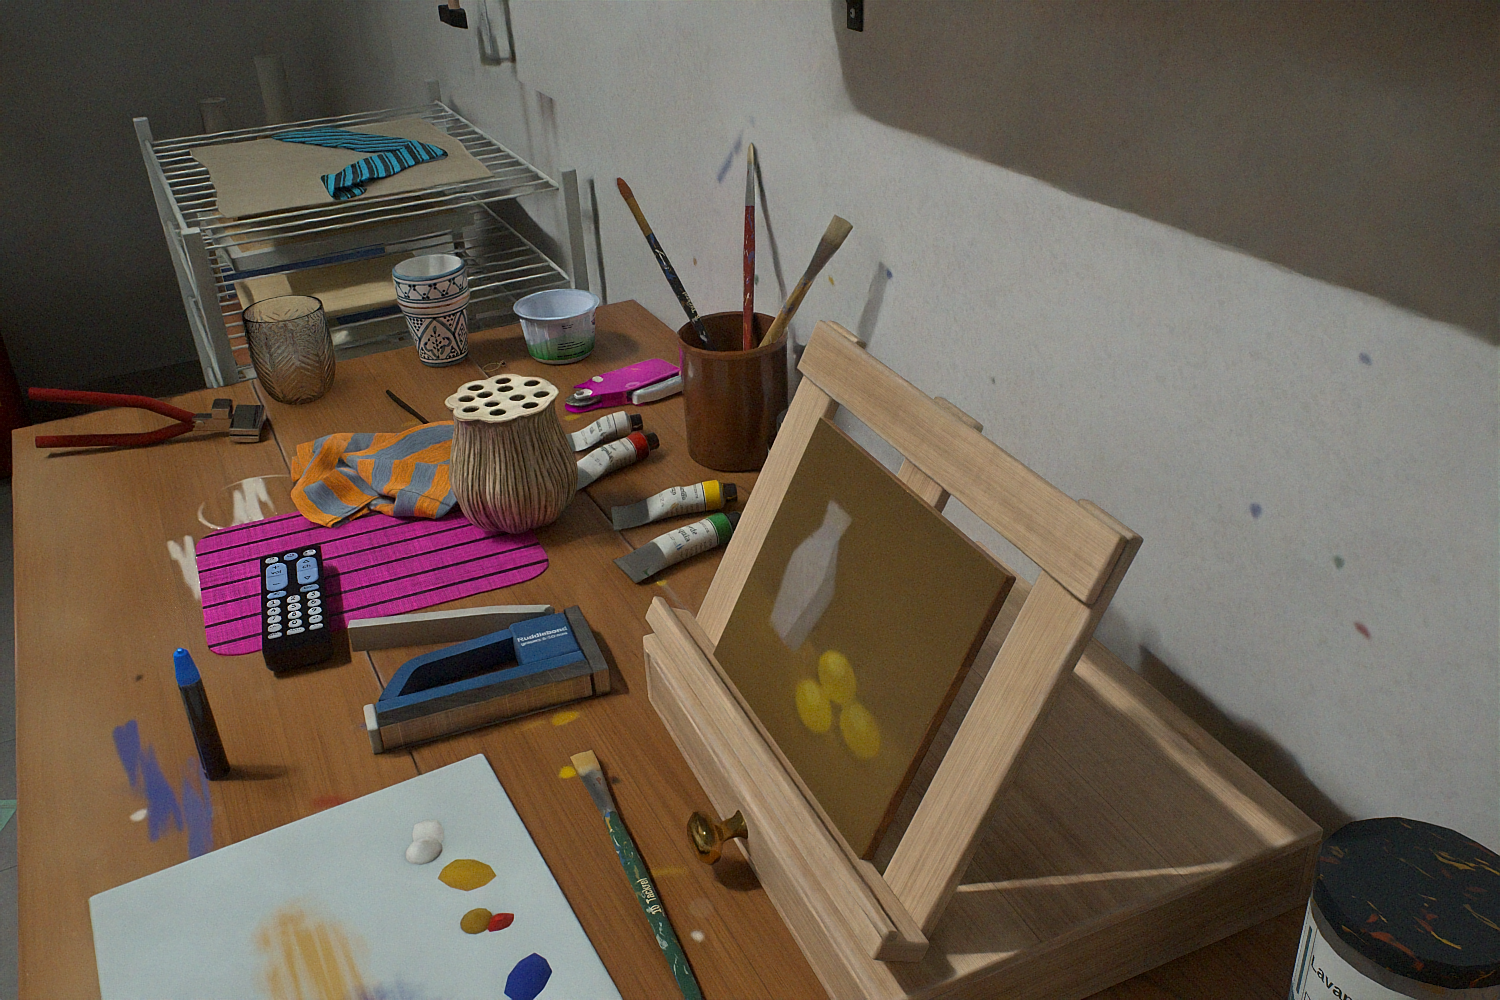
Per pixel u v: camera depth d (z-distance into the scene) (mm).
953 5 898
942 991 632
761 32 1157
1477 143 584
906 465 723
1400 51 607
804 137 1135
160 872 788
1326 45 641
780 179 1196
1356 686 728
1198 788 739
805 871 697
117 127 3125
